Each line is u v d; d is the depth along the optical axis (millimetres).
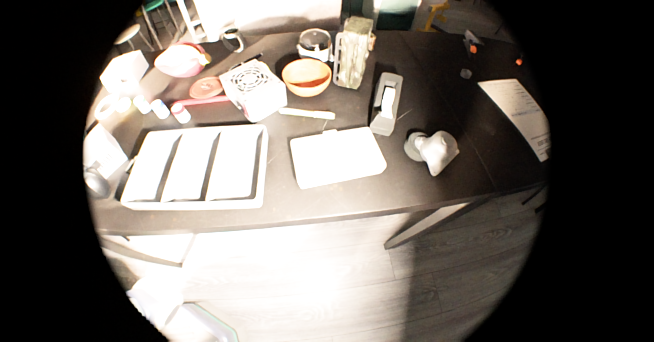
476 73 605
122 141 449
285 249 1009
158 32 2339
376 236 1045
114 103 512
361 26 435
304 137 455
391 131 438
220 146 406
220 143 407
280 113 494
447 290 896
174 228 344
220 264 963
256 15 904
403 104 514
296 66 529
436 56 646
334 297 896
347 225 1076
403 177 403
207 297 879
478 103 526
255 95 434
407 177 403
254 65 485
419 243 1023
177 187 383
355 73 497
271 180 397
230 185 388
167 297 336
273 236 1043
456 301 866
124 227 338
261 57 625
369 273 951
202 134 436
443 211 531
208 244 1012
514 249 977
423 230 648
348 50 454
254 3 1314
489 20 2748
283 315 853
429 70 600
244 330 775
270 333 811
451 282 915
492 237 1024
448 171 410
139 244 990
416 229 684
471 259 969
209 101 512
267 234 1048
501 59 672
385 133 451
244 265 965
